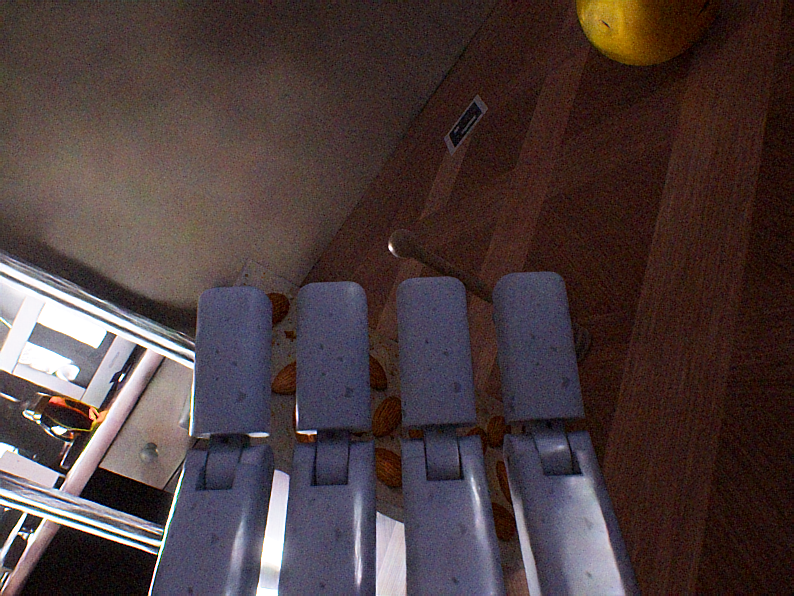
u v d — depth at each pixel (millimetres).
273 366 213
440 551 89
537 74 481
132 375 1191
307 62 700
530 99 468
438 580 86
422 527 92
